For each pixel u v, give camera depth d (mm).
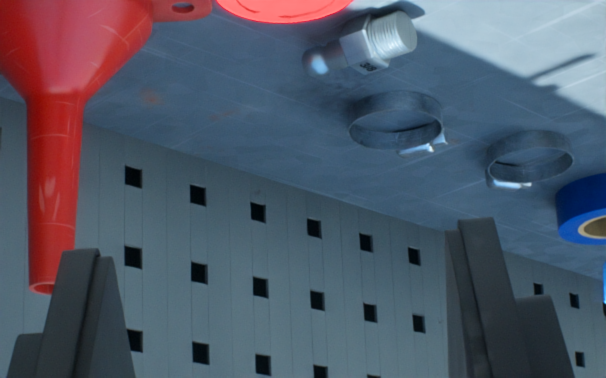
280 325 647
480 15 519
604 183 680
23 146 571
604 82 580
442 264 749
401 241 730
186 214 626
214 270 628
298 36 530
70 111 473
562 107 603
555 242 785
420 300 726
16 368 185
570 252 804
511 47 546
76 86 476
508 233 765
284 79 566
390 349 698
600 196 679
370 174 671
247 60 548
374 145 615
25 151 571
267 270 652
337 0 370
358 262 700
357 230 707
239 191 654
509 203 719
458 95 588
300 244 674
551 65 562
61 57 470
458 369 190
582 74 572
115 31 477
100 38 474
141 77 559
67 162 466
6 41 471
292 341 650
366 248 738
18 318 543
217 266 630
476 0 508
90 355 175
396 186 688
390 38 503
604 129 629
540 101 597
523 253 801
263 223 660
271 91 577
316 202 691
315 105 592
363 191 693
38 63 470
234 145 630
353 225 706
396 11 507
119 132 611
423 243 743
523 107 602
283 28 524
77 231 578
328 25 523
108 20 473
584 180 686
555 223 753
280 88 574
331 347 667
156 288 600
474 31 532
